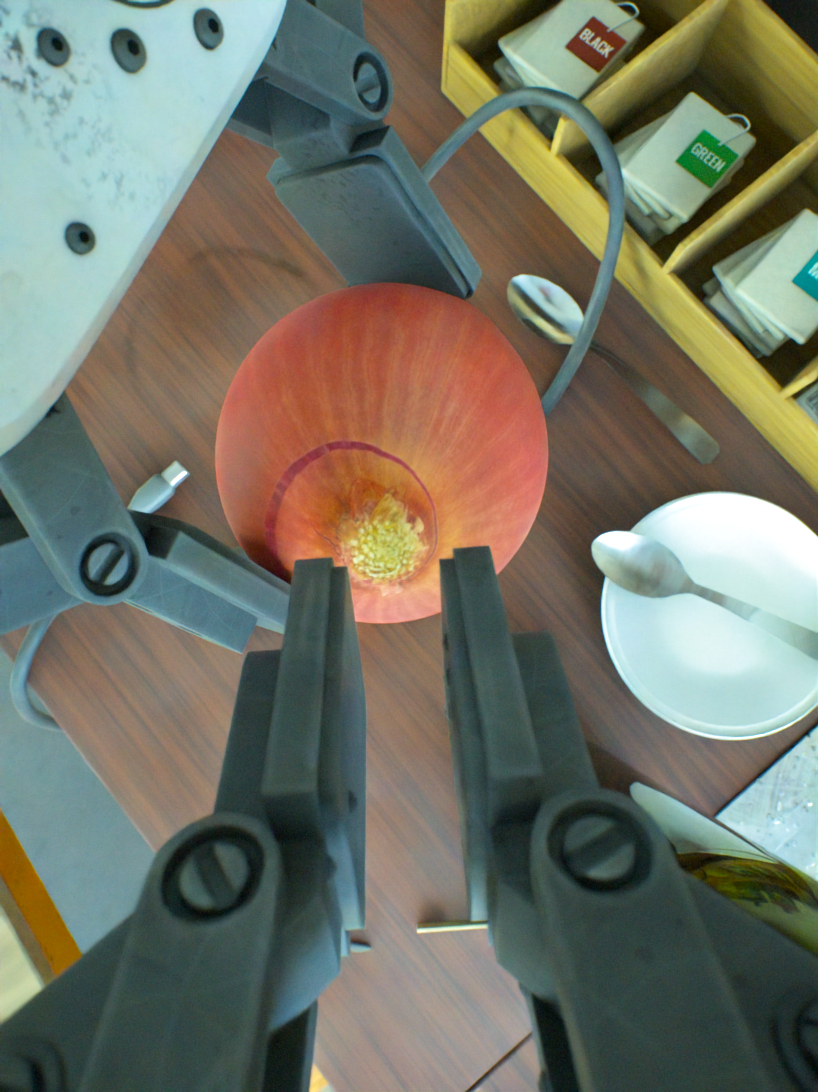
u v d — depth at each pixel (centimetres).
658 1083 5.0
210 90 9.8
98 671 36.9
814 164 37.5
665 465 37.7
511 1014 34.6
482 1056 34.4
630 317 38.7
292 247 39.5
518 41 37.1
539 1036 7.2
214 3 9.6
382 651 36.8
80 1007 6.2
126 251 9.3
